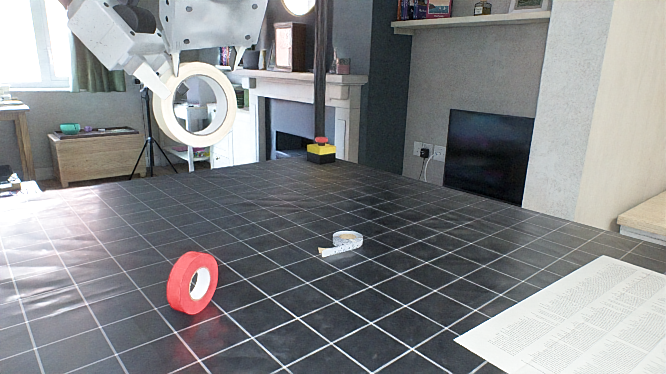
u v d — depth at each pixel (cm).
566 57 116.1
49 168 429.9
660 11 127.9
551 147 122.8
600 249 79.2
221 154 415.5
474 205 102.3
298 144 347.3
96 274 65.1
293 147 344.8
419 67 264.2
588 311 58.7
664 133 159.2
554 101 120.2
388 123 268.5
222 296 60.0
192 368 45.9
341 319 55.4
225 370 45.7
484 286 64.7
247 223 87.1
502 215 96.0
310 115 294.2
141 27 52.5
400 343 50.9
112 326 52.6
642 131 142.4
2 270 65.5
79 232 80.4
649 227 133.3
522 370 46.9
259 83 324.8
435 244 79.4
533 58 211.2
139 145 438.9
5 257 69.7
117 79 436.7
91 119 445.0
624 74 120.9
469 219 92.9
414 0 240.0
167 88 53.1
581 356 49.5
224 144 409.0
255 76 312.6
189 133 57.1
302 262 70.8
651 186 164.1
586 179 120.5
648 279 68.2
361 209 97.3
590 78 112.5
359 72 254.9
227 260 70.8
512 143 202.7
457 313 57.4
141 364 46.3
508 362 48.1
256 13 44.7
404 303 59.5
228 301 58.8
